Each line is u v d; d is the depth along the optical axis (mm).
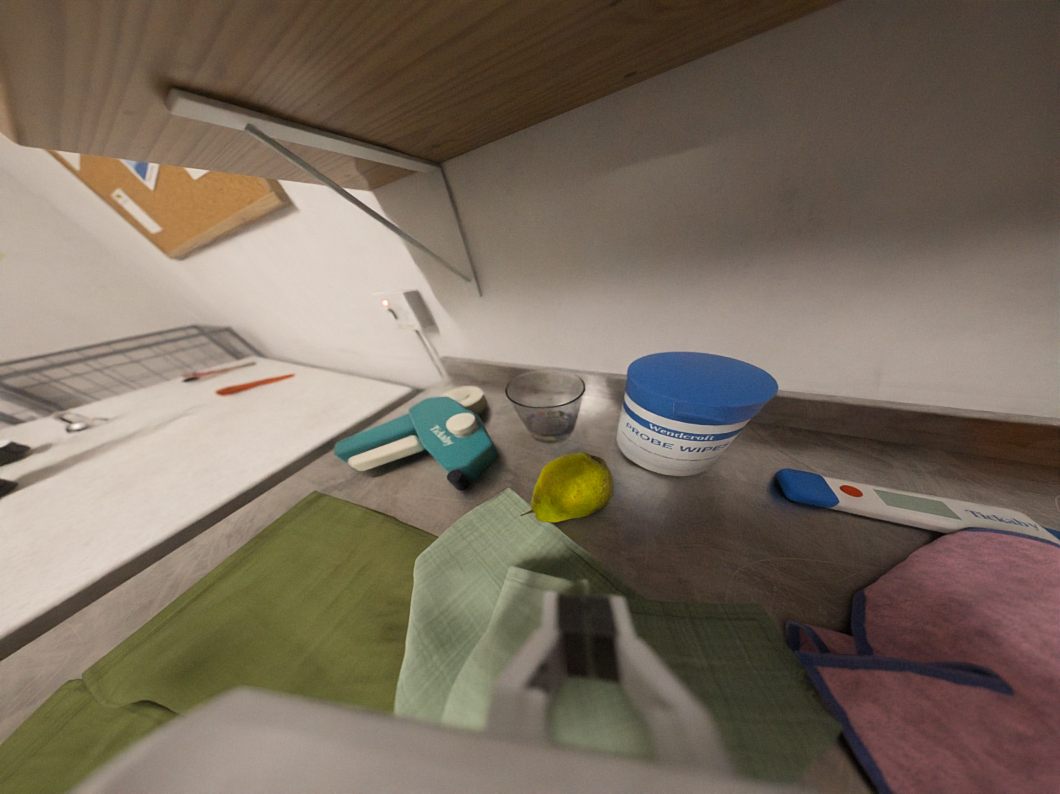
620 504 224
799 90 145
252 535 243
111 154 163
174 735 51
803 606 152
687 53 143
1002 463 215
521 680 63
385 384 581
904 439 239
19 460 475
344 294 505
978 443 216
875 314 200
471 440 276
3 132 137
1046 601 122
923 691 111
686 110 166
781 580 164
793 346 240
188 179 428
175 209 520
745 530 193
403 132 185
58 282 914
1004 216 146
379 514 244
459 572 180
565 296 302
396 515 243
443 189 266
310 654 155
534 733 53
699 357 217
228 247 565
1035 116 124
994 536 153
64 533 302
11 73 101
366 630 162
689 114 167
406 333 513
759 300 225
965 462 220
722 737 112
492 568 184
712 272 224
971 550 152
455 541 201
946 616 128
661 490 232
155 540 278
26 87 108
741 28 130
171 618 186
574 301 302
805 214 177
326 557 213
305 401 552
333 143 179
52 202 853
